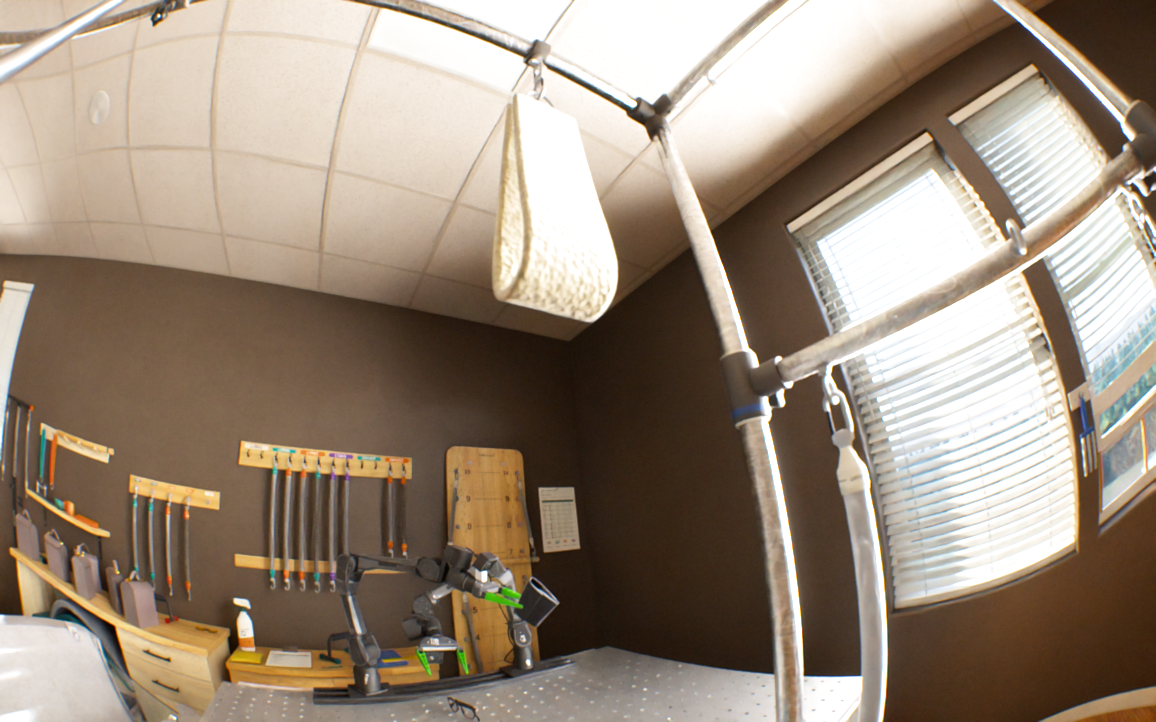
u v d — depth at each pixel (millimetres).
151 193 1079
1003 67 524
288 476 1696
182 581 1169
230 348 1742
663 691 900
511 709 858
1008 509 776
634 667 1134
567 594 2382
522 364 2867
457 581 963
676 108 601
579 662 1248
